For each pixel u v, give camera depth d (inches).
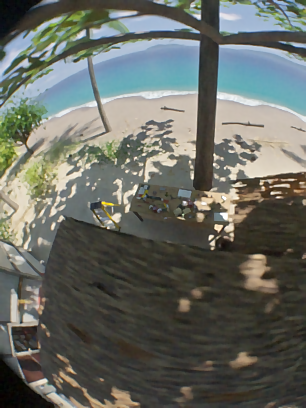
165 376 20.24
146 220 150.64
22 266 64.62
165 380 19.28
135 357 24.29
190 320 32.25
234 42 40.92
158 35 40.37
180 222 140.07
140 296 36.08
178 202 125.55
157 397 13.65
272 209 56.35
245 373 18.57
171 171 184.47
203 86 71.47
